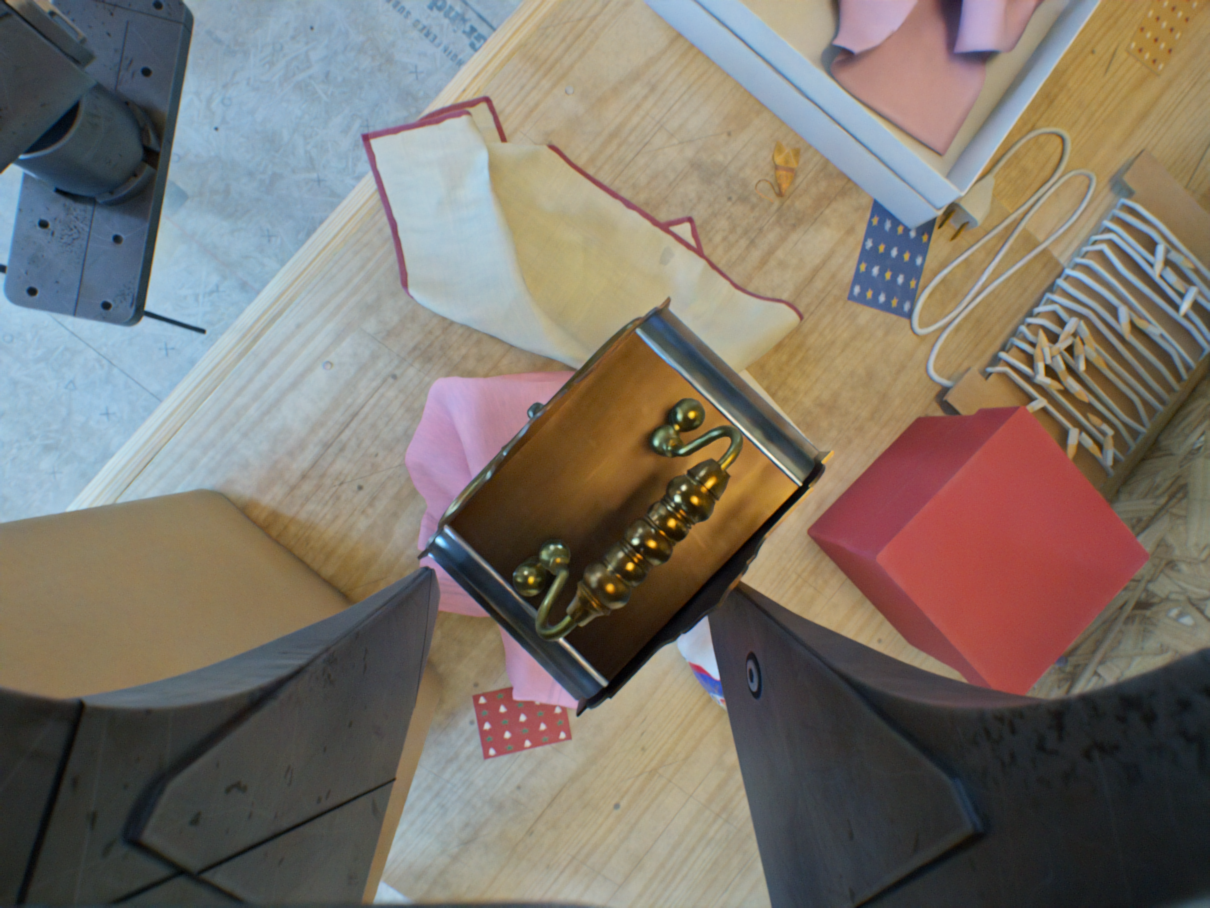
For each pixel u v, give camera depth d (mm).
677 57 410
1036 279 449
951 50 421
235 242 1211
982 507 347
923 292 434
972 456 345
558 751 413
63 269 356
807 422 429
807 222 425
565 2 399
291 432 385
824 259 427
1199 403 455
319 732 84
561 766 414
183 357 1205
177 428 378
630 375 125
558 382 387
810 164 424
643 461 124
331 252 386
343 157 1233
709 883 430
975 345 444
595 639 124
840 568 433
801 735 92
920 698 66
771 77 393
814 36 418
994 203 443
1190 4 458
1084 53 449
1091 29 449
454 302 378
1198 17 460
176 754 56
